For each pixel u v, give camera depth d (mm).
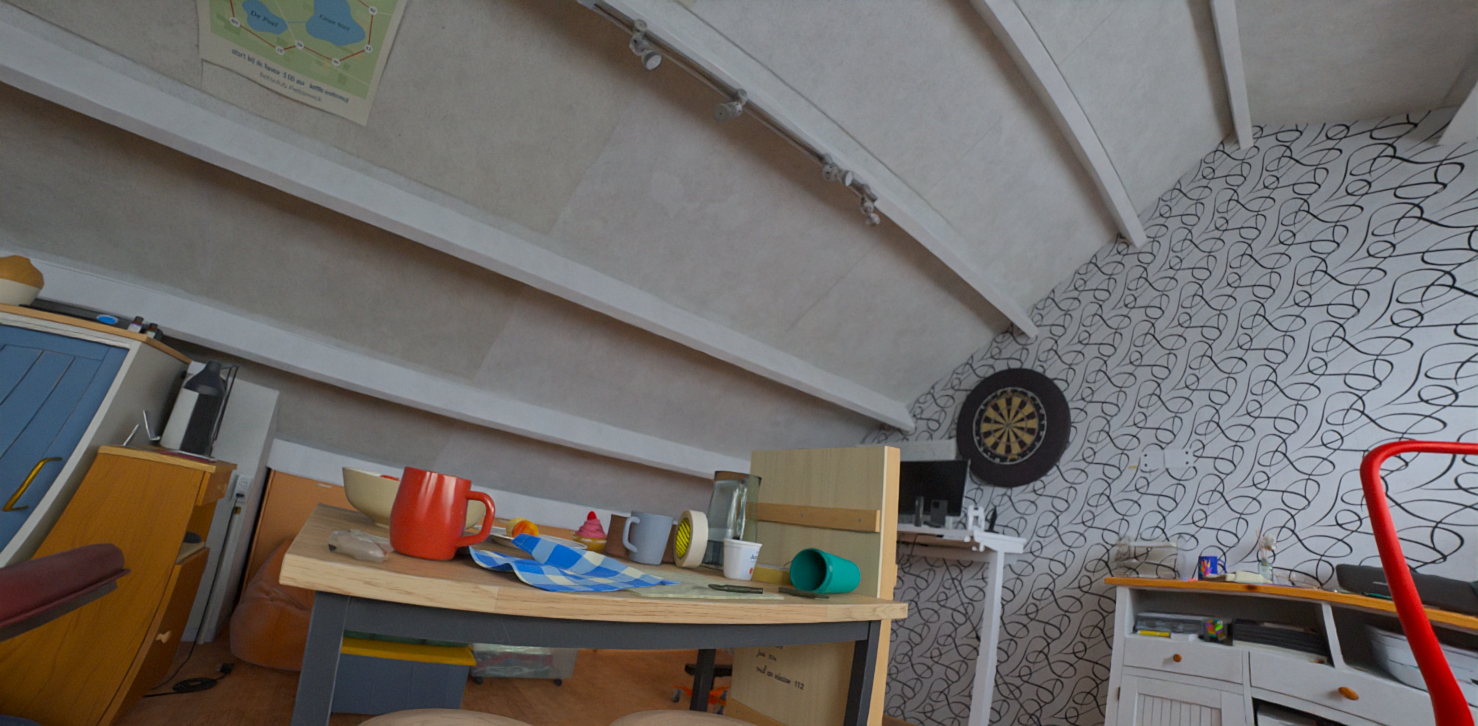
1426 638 794
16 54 1050
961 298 2706
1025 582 2457
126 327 1439
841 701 897
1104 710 1942
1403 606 816
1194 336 2129
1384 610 1168
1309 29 1559
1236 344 1964
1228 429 1912
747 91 1525
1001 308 2566
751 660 1098
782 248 2230
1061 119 1846
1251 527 1734
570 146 1704
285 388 2177
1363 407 1552
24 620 360
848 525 976
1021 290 2758
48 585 371
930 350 2994
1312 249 1785
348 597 396
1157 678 1540
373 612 411
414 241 1820
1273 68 1750
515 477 3105
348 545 463
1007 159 2084
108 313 1512
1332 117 1805
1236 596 1676
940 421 3158
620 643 559
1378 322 1579
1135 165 2217
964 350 3067
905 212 1997
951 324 2854
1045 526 2472
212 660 1688
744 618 630
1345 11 1472
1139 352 2333
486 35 1371
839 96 1758
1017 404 2753
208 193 1449
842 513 994
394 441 2630
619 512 3665
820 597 758
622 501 3573
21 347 1186
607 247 2045
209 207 1483
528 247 1936
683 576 808
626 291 2177
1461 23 1415
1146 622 1826
